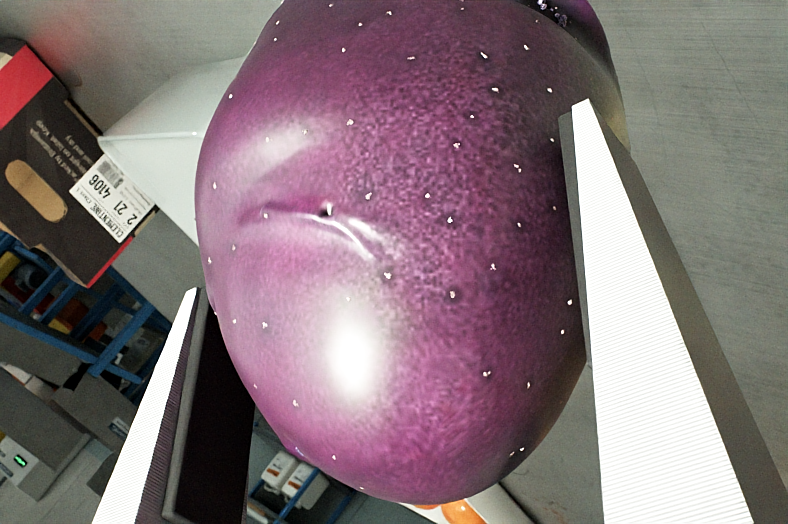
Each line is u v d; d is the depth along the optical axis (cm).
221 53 62.5
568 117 11.0
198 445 12.0
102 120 91.2
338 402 10.3
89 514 976.7
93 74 82.1
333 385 10.3
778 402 53.1
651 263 8.9
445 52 11.3
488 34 11.6
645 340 8.5
